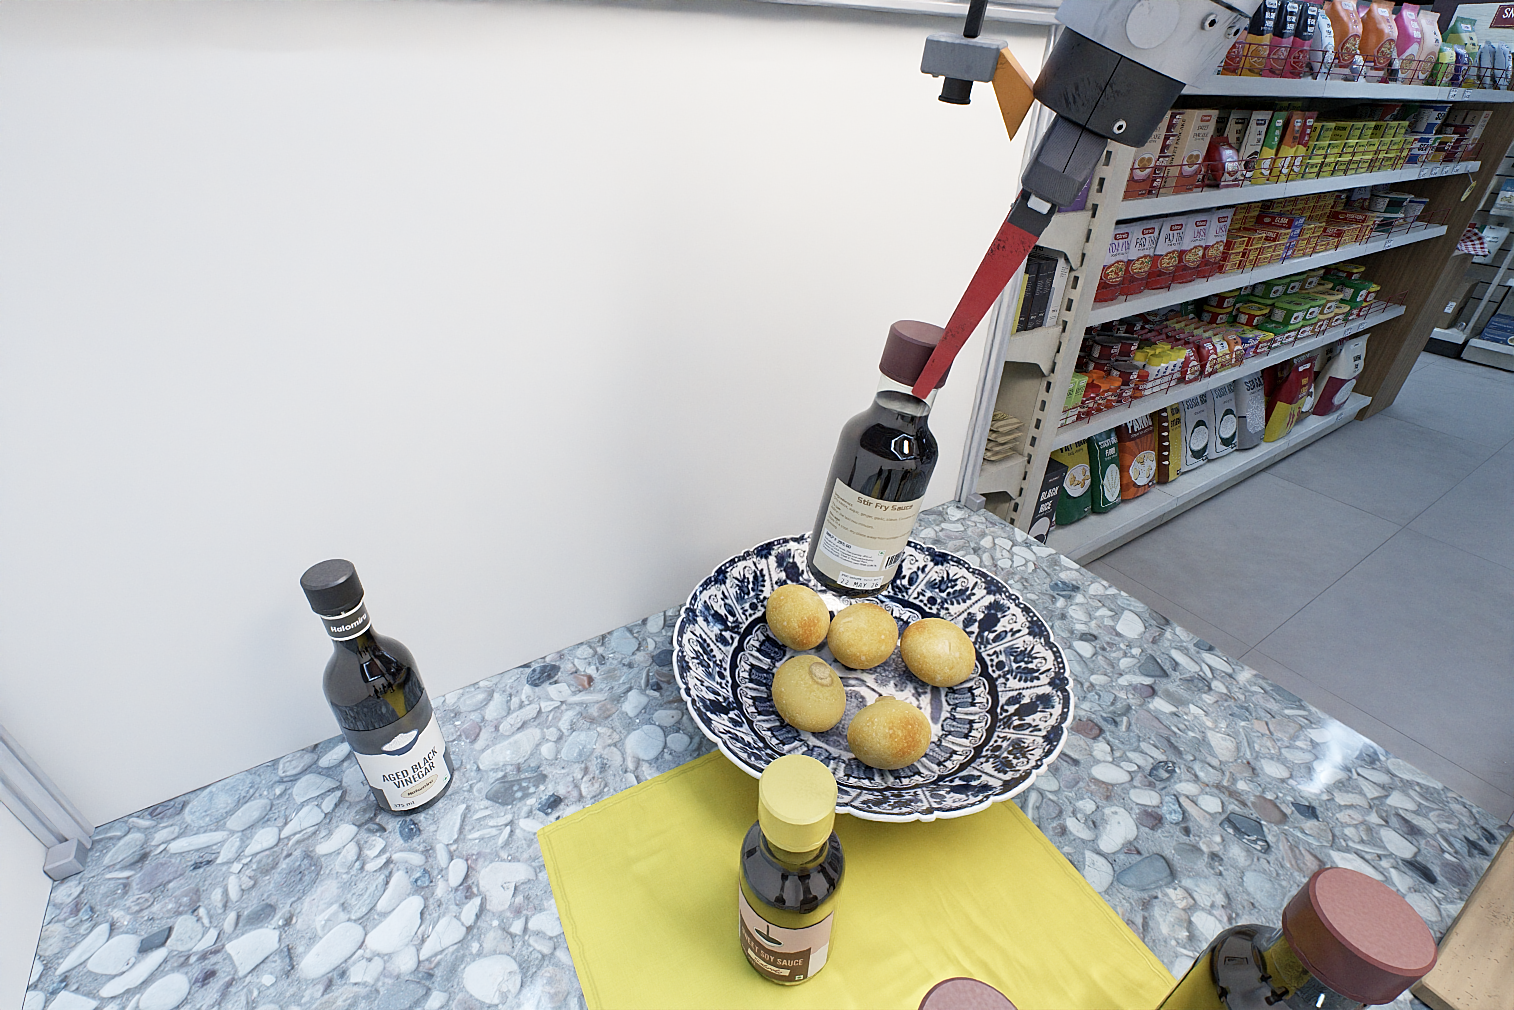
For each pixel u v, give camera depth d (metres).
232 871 0.494
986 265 0.346
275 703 0.553
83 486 0.417
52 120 0.340
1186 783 0.564
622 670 0.669
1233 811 0.542
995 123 0.673
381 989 0.430
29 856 0.468
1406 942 0.272
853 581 0.497
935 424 0.848
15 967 0.422
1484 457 2.986
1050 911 0.475
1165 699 0.642
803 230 0.612
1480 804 1.520
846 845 0.516
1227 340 2.293
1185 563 2.297
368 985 0.432
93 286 0.377
